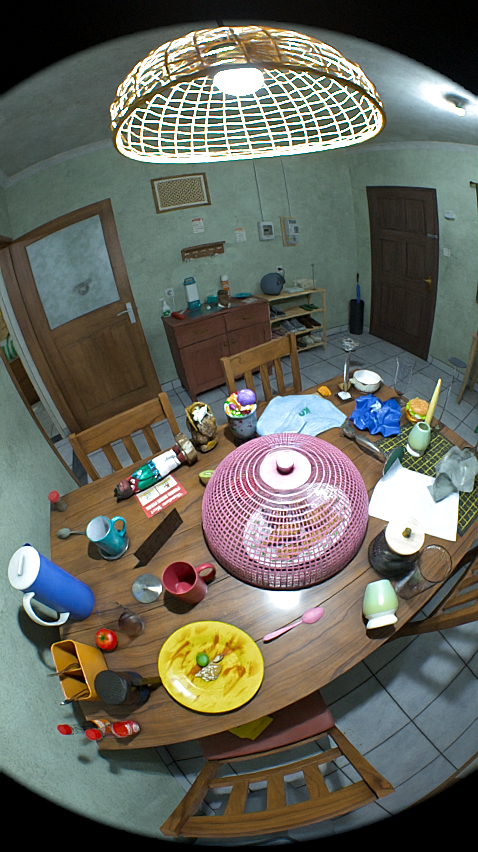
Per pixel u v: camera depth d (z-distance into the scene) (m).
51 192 1.124
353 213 2.406
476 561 0.558
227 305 2.151
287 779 0.356
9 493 0.806
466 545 0.500
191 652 0.452
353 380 1.078
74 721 0.331
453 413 1.926
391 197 1.798
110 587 0.591
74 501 0.838
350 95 0.107
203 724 0.308
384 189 1.790
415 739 0.344
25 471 1.018
